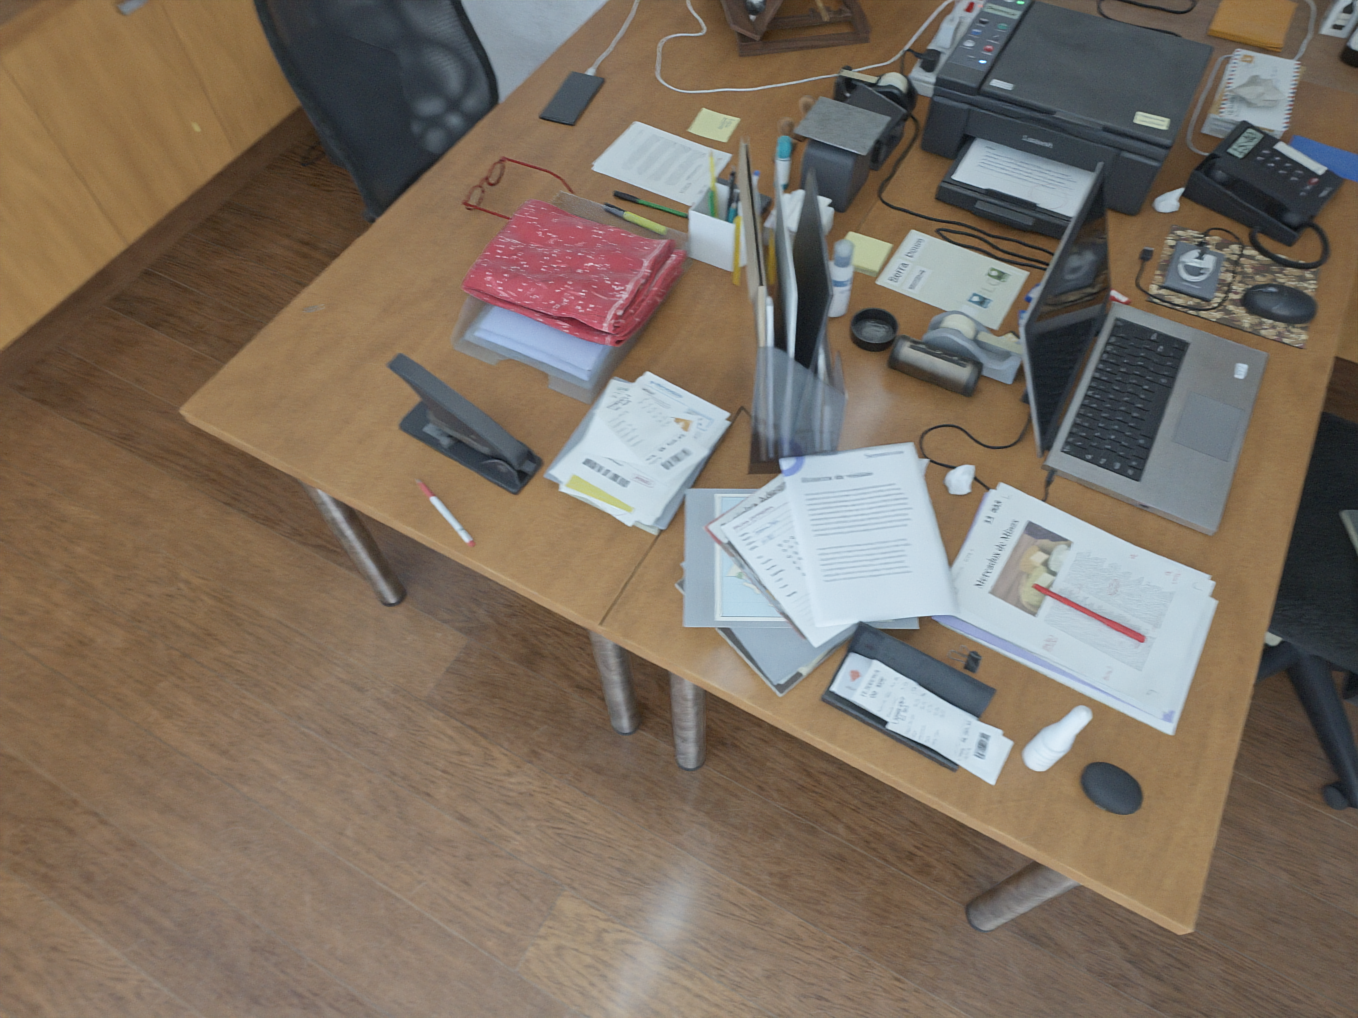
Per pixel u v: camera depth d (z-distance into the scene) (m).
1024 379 1.414
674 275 1.495
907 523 1.231
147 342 2.492
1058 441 1.331
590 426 1.345
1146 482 1.291
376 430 1.390
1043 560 1.230
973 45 1.607
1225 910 1.693
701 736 1.697
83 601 2.081
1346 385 2.299
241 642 2.019
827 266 1.088
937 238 1.580
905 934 1.683
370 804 1.828
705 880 1.740
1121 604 1.194
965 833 1.774
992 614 1.191
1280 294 1.440
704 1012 1.625
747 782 1.835
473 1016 1.629
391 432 1.387
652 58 1.873
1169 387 1.381
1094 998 1.623
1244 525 1.270
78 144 2.274
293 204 2.774
